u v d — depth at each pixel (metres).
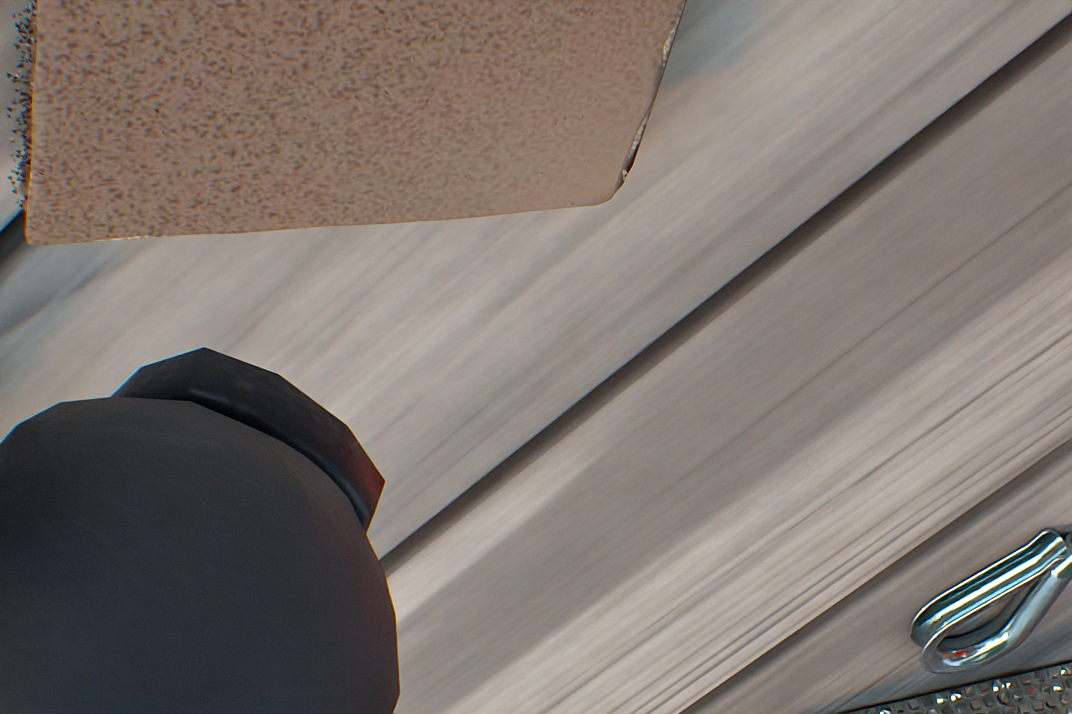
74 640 0.055
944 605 0.411
